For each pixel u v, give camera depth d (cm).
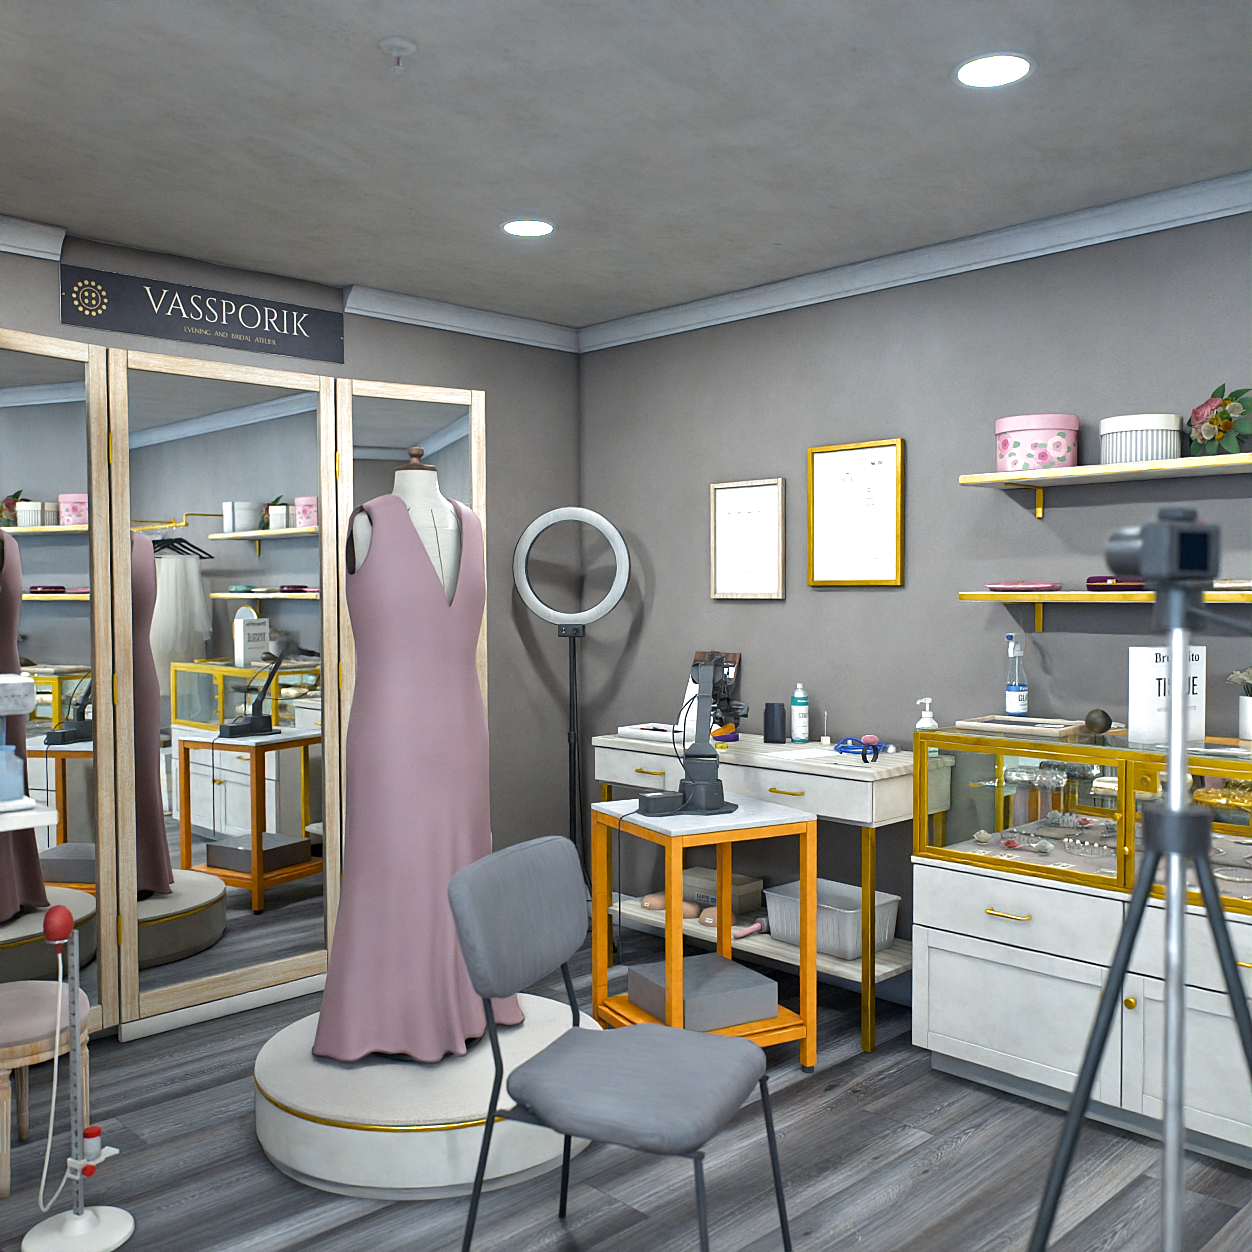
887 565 400.1
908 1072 344.5
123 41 236.1
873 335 403.0
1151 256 337.2
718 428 452.8
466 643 313.5
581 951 461.1
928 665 391.5
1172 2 222.2
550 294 439.9
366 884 302.7
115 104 266.6
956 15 226.9
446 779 306.7
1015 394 367.3
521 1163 280.3
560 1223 263.3
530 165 306.1
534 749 494.5
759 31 233.0
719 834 327.5
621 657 493.5
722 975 352.9
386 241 372.2
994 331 371.7
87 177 313.5
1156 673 304.0
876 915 381.4
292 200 332.7
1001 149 296.3
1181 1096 149.7
